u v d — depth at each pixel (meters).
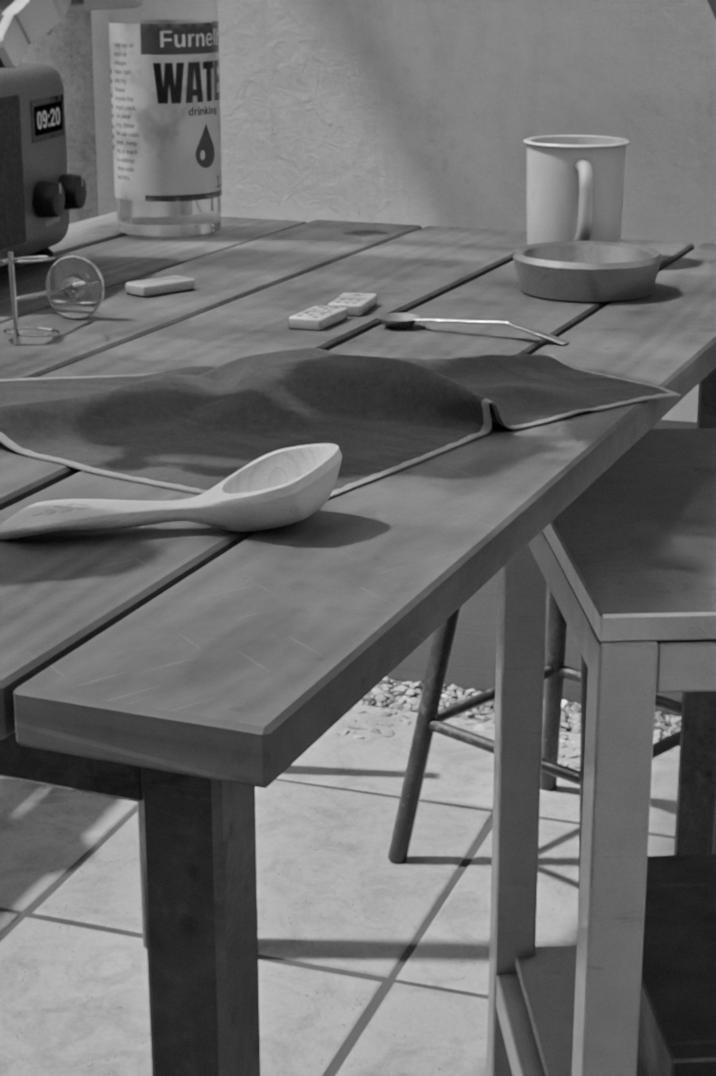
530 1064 1.394
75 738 0.657
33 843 2.194
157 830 0.716
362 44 2.439
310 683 0.666
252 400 1.014
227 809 0.710
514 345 1.218
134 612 0.736
